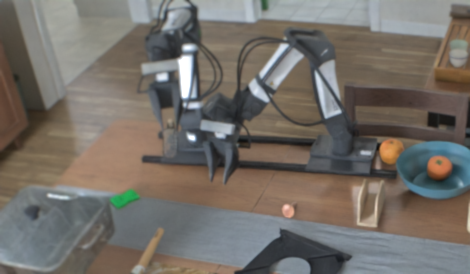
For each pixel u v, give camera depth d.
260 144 2.222
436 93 2.162
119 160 2.179
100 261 1.814
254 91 1.857
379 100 2.226
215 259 1.810
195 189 2.047
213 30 4.722
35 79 3.817
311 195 2.011
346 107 2.248
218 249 1.839
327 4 5.016
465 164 2.038
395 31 4.592
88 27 4.906
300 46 1.784
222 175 2.097
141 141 2.261
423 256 1.803
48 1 5.424
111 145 2.250
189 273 1.772
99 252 1.681
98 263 1.808
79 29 4.889
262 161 2.113
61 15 5.143
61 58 4.514
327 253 1.811
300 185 2.049
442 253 1.811
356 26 4.692
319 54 1.831
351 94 2.217
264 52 4.415
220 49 4.476
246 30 4.697
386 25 4.578
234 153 1.872
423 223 1.905
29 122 3.862
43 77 3.871
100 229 1.604
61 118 3.876
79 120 3.846
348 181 2.059
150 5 4.866
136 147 2.234
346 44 4.472
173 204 1.993
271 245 1.840
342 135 2.034
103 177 2.110
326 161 2.094
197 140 2.136
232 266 1.790
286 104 3.888
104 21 4.974
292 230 1.892
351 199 1.992
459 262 1.783
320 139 2.187
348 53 4.368
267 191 2.030
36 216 1.595
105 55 4.502
